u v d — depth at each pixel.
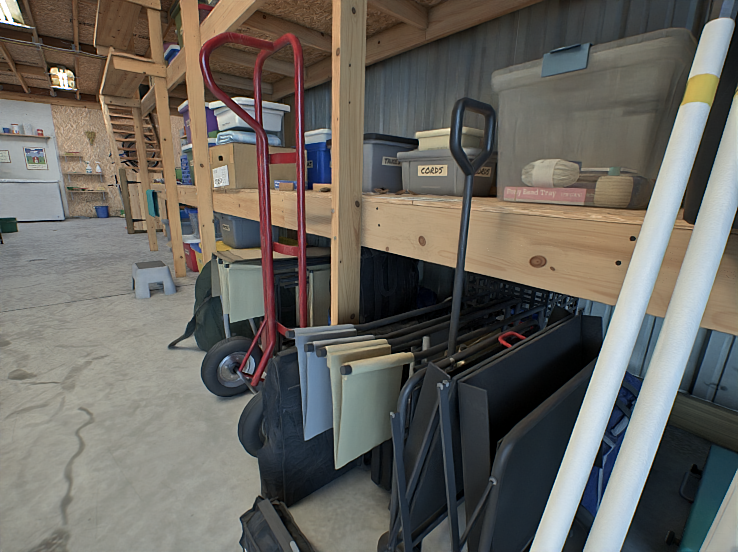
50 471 1.023
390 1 1.553
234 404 1.381
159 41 2.700
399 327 1.106
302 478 0.960
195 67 2.015
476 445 0.470
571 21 1.404
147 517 0.896
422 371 0.576
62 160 7.449
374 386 0.732
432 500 0.655
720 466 0.975
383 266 1.509
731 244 0.453
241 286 1.492
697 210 0.397
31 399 1.357
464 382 0.485
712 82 0.322
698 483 0.979
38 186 6.788
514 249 0.696
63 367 1.601
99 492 0.962
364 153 1.764
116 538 0.838
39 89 6.936
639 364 1.400
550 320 0.810
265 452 0.896
